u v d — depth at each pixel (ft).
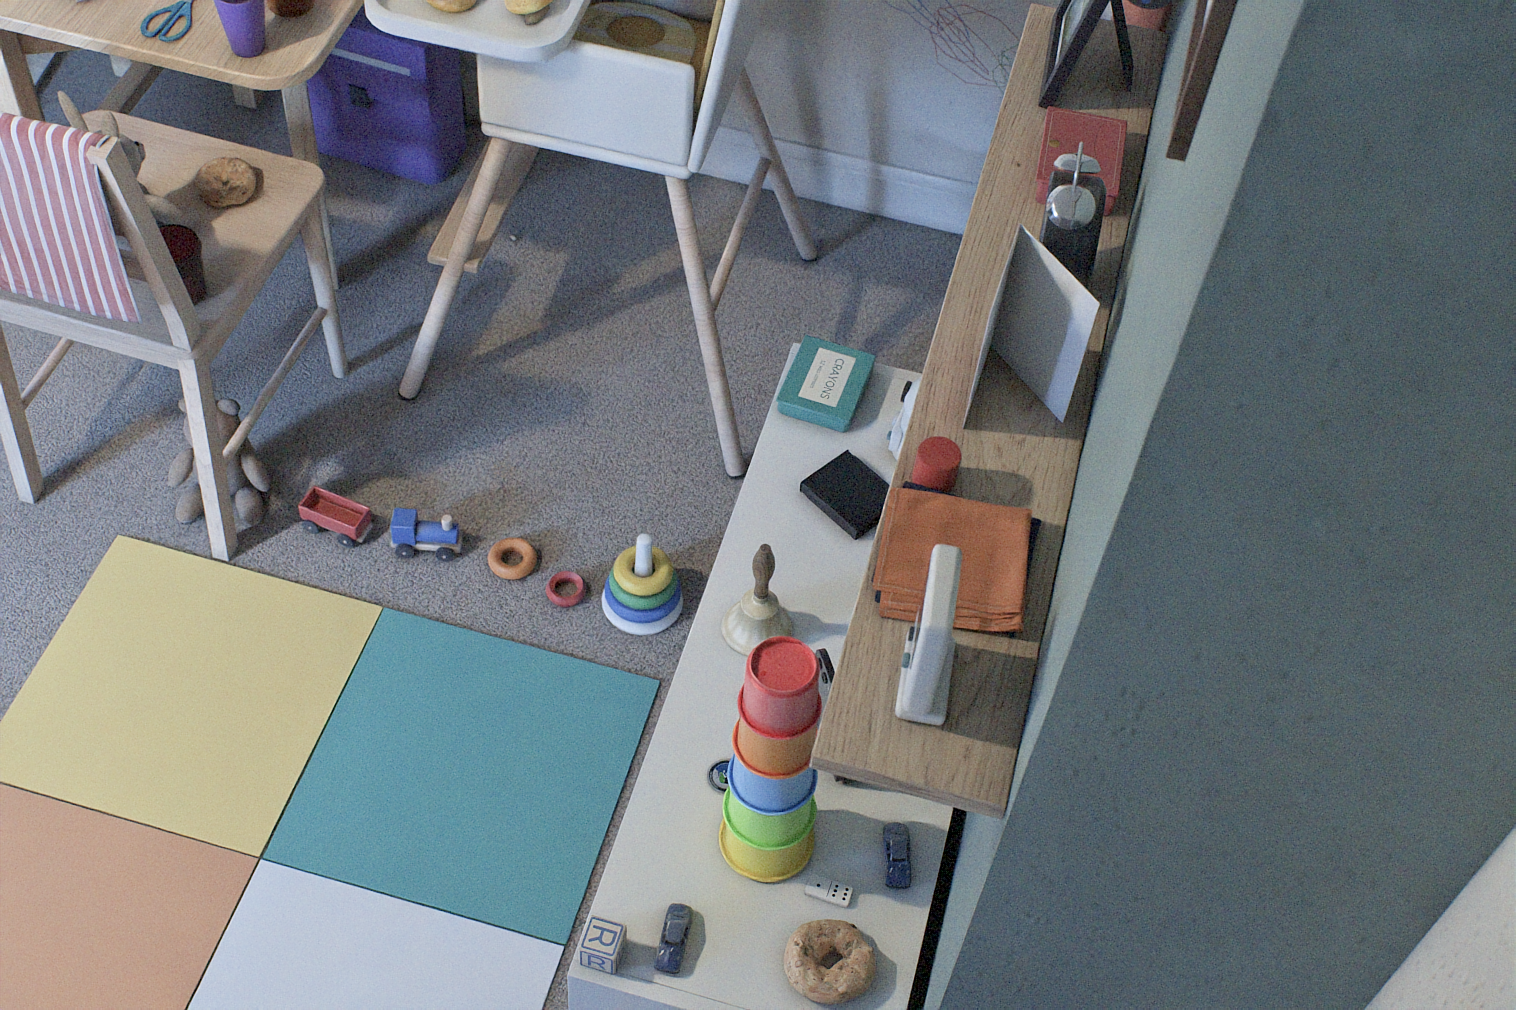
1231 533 3.356
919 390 5.239
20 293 8.114
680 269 11.022
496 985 8.162
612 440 10.167
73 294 8.000
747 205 10.055
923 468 4.932
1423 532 3.218
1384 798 3.854
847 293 10.982
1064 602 4.262
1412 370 2.944
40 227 7.723
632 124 8.736
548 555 9.655
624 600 9.241
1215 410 3.130
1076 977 4.839
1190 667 3.693
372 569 9.532
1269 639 3.558
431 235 11.072
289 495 9.796
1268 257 2.850
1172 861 4.271
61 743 8.777
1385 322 2.885
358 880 8.433
